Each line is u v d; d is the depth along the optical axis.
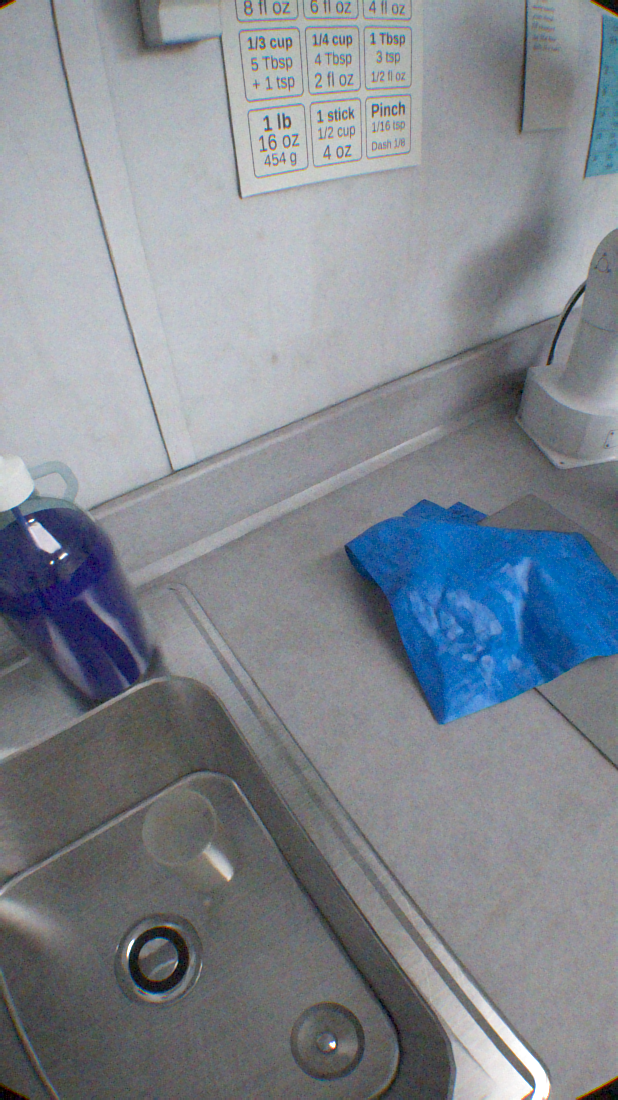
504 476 0.674
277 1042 0.430
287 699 0.475
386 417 0.669
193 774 0.618
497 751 0.428
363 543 0.537
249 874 0.539
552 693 0.457
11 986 0.464
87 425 0.477
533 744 0.430
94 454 0.498
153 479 0.552
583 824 0.381
